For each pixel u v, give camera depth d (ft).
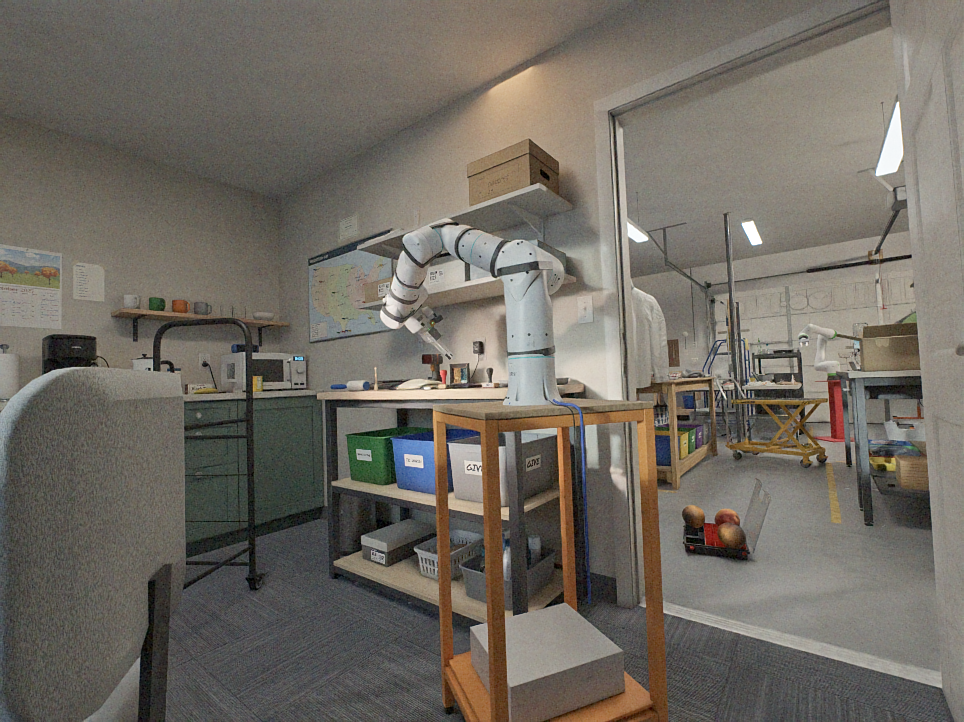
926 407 3.945
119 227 8.774
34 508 1.413
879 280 22.988
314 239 10.374
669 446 11.937
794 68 10.033
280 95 7.387
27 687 1.368
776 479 12.174
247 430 6.605
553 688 3.280
